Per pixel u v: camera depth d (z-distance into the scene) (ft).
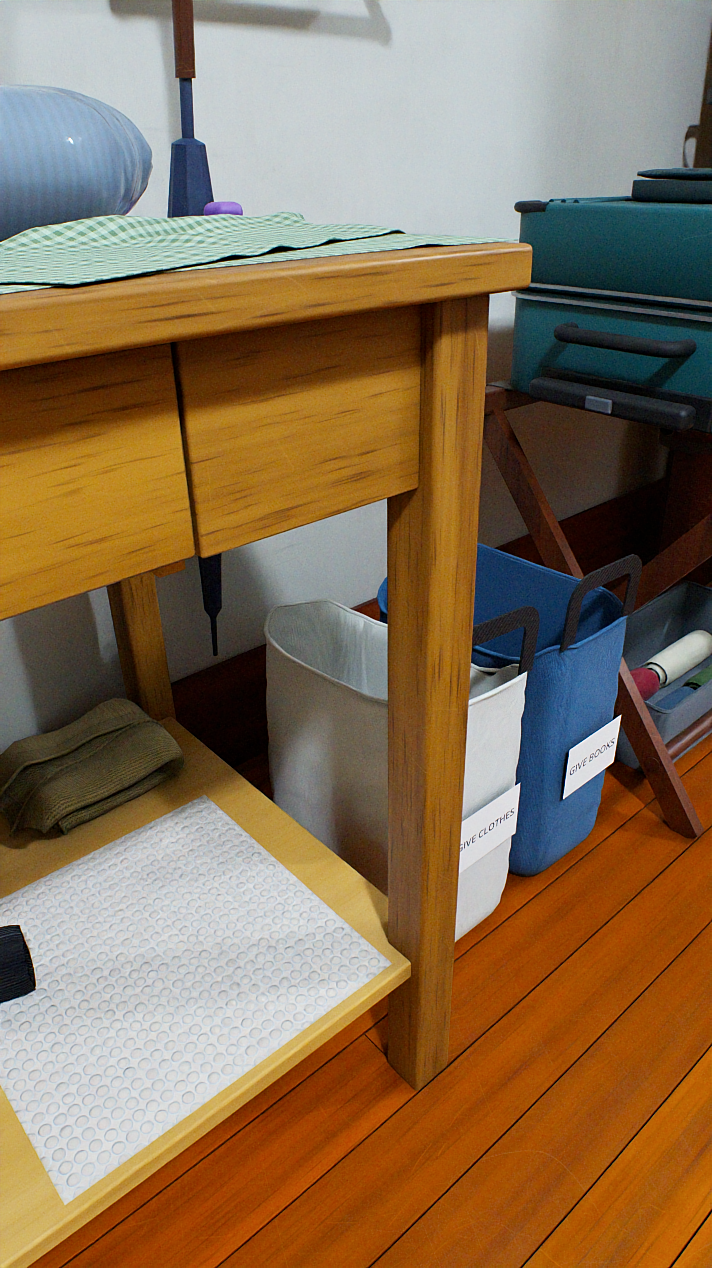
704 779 3.902
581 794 3.252
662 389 2.979
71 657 3.318
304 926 2.451
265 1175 2.379
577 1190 2.320
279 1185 2.353
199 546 1.359
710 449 5.059
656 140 4.577
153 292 1.046
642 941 3.090
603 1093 2.574
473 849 2.783
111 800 2.888
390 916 2.330
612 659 3.041
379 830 2.812
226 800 2.952
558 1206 2.284
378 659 3.384
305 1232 2.240
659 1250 2.174
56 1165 1.847
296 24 2.974
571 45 3.898
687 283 2.785
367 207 3.475
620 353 3.067
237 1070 2.052
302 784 3.120
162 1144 1.890
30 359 0.976
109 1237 2.232
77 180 1.679
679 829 3.577
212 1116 1.960
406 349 1.495
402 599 1.812
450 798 2.073
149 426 1.210
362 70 3.221
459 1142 2.453
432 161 3.610
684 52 4.466
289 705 3.011
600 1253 2.174
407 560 1.755
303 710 2.950
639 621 4.606
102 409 1.153
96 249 1.463
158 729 3.057
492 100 3.705
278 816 2.874
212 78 2.849
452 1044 2.741
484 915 3.089
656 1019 2.799
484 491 4.678
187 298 1.079
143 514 1.256
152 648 3.236
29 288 1.000
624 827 3.632
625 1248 2.182
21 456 1.101
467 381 1.573
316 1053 2.722
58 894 2.573
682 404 2.873
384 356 1.466
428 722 1.897
